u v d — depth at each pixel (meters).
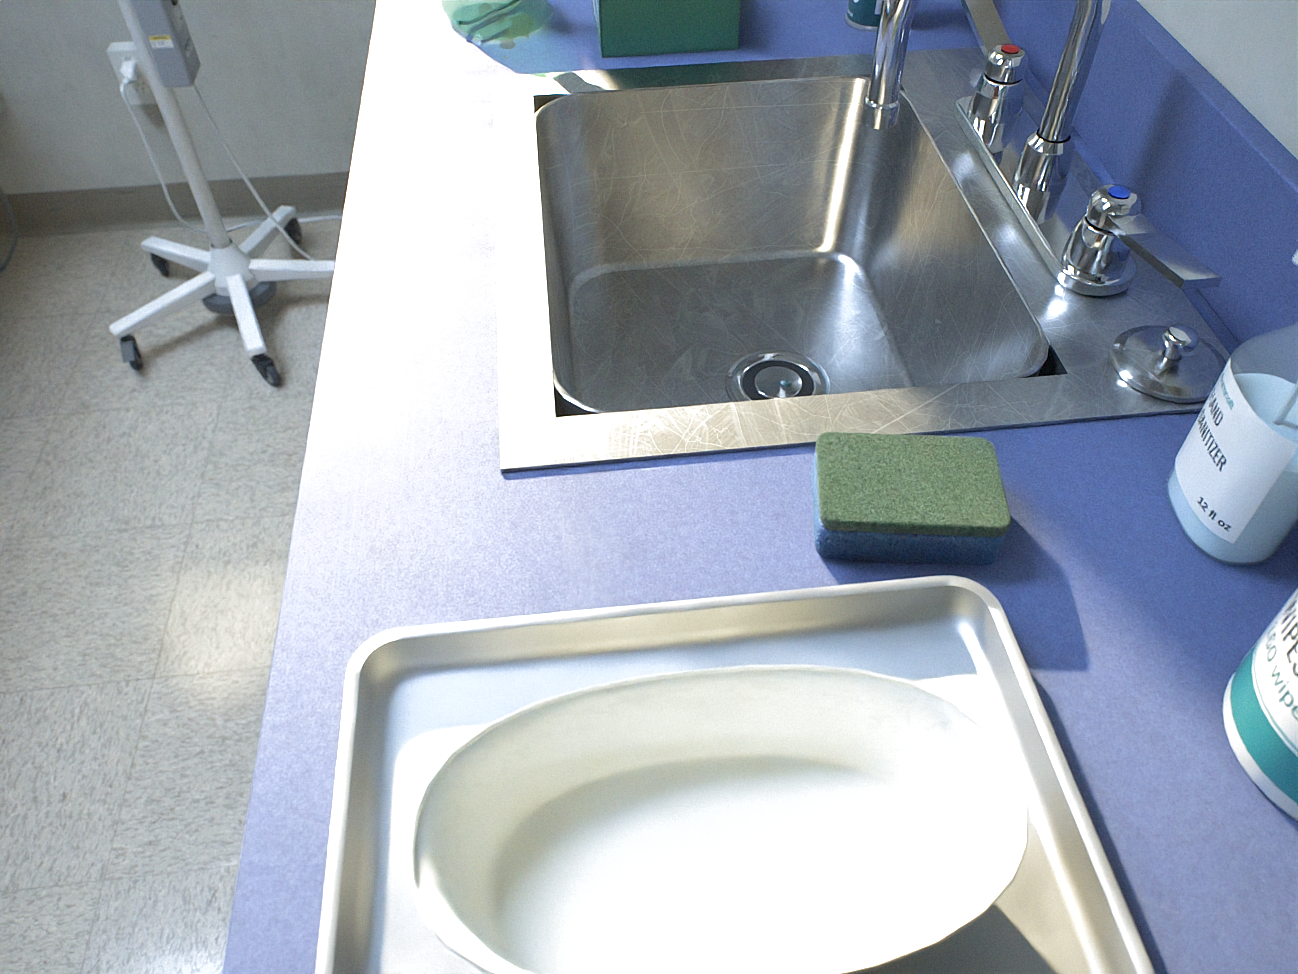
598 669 0.488
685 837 0.427
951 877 0.404
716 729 0.441
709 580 0.525
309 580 0.527
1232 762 0.455
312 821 0.440
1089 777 0.451
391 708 0.475
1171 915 0.411
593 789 0.442
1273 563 0.529
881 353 0.900
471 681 0.485
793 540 0.542
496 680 0.485
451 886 0.382
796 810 0.435
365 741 0.456
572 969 0.393
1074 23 0.661
